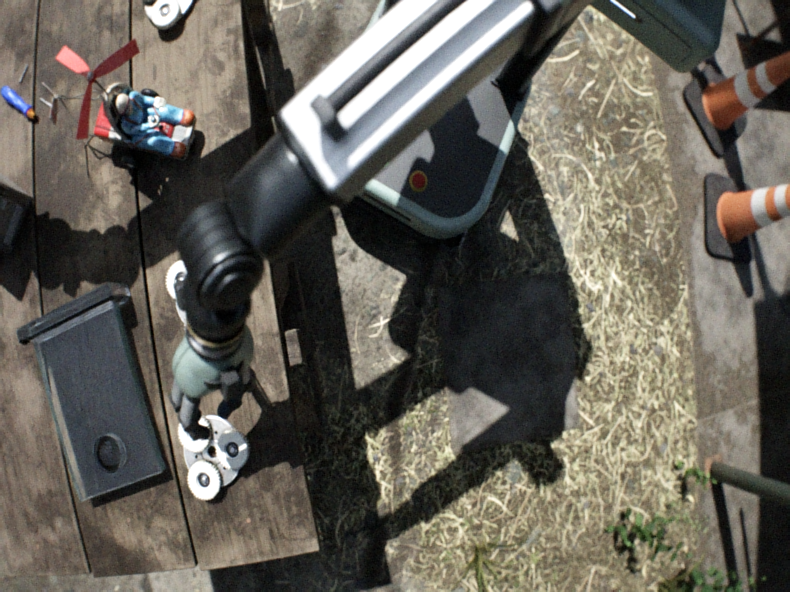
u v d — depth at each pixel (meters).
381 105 0.350
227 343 0.437
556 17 0.348
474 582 1.512
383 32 0.347
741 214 1.538
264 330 0.691
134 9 0.690
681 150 1.672
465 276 1.558
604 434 1.586
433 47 0.346
